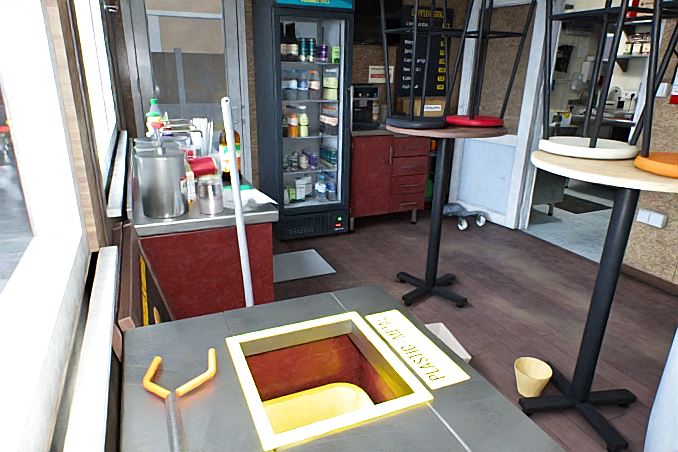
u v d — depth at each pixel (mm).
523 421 545
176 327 728
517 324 2509
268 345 717
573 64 6885
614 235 1600
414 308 2657
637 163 1401
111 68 2294
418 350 679
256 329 726
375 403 868
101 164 1295
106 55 2240
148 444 502
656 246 2953
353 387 881
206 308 1450
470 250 3540
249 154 3925
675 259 2855
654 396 1965
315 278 3015
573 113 7016
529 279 3060
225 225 1387
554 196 4316
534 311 2650
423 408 563
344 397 886
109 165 1552
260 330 724
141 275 1083
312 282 2958
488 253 3488
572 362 2187
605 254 1639
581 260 3390
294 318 761
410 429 530
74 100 762
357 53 4025
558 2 3431
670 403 1314
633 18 1613
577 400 1833
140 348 672
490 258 3395
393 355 660
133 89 3416
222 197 1401
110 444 684
